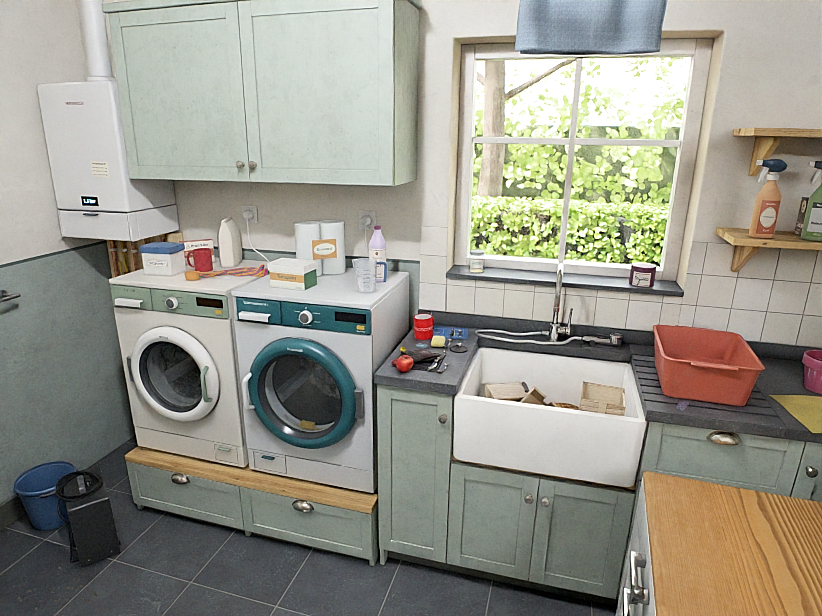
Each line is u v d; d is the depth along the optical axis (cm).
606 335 227.5
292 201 258.8
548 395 233.0
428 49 220.8
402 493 216.1
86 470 244.9
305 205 257.5
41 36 245.4
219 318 221.8
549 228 452.4
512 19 208.6
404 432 207.2
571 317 229.1
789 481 170.0
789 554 131.4
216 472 241.6
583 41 116.7
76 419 286.6
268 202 262.6
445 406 197.8
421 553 221.5
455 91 229.7
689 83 213.6
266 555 236.6
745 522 142.9
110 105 232.3
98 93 232.3
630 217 432.9
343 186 249.2
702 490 156.4
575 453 186.1
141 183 252.3
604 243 444.5
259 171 220.7
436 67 222.0
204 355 225.8
